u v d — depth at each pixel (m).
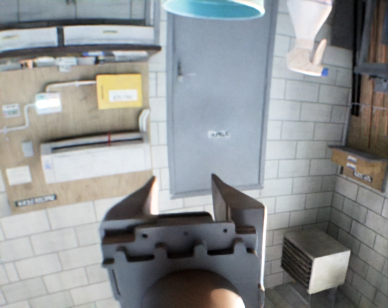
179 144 2.556
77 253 2.477
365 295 3.730
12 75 1.521
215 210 0.220
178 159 2.620
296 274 3.372
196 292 0.142
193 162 2.711
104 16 1.701
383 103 2.764
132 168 2.205
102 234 0.147
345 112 3.293
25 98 1.649
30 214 2.090
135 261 0.145
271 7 2.304
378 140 2.985
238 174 3.023
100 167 2.057
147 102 2.169
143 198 0.174
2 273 2.135
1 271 2.123
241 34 2.317
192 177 2.779
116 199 2.467
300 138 3.171
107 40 1.480
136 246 0.146
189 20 2.045
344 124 3.363
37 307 2.457
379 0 2.294
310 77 2.858
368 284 3.645
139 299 0.156
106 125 2.083
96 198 2.313
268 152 3.060
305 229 3.858
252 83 2.612
